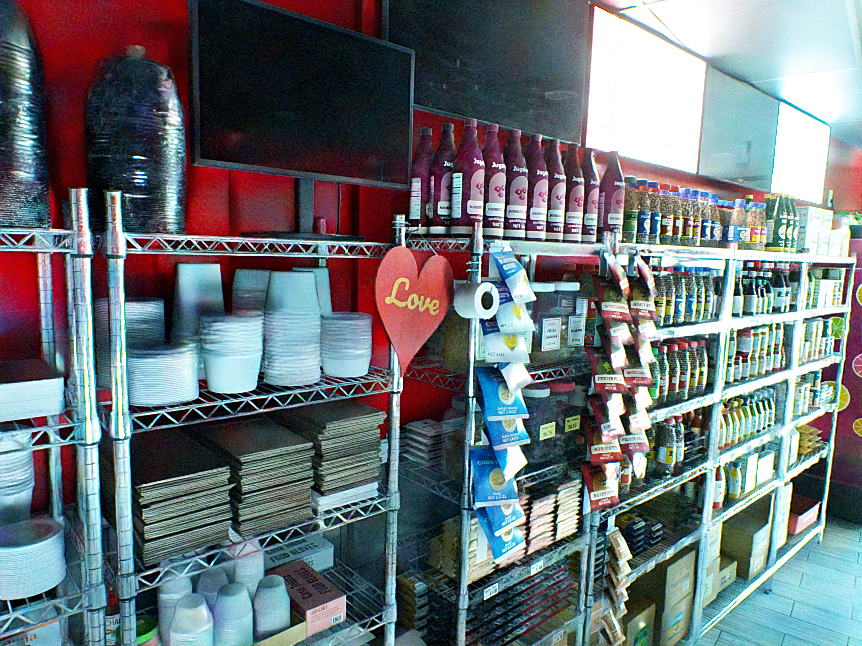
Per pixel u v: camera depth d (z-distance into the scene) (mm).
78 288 910
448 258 1903
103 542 1315
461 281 1739
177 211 1020
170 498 1053
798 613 3130
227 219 1415
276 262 1503
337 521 1733
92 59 1196
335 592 1358
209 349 1113
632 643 2384
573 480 1925
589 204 1830
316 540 1596
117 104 943
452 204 1520
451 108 1720
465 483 1550
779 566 3612
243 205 1429
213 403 1064
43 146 910
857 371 4065
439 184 1552
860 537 4029
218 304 1257
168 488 1045
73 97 1182
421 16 1611
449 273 1374
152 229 988
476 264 1477
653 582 2512
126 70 949
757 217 2693
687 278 2345
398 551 1907
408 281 1297
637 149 2397
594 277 1775
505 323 1423
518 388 1474
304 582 1394
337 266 1623
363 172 1357
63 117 1175
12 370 1006
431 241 1674
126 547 998
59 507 1214
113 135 947
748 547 3111
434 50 1654
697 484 2735
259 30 1160
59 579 981
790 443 3368
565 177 1731
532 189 1652
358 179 1351
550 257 2250
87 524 958
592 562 2013
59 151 1177
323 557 1559
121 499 985
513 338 1452
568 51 2039
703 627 2724
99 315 1134
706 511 2598
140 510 1040
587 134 2164
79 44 1178
